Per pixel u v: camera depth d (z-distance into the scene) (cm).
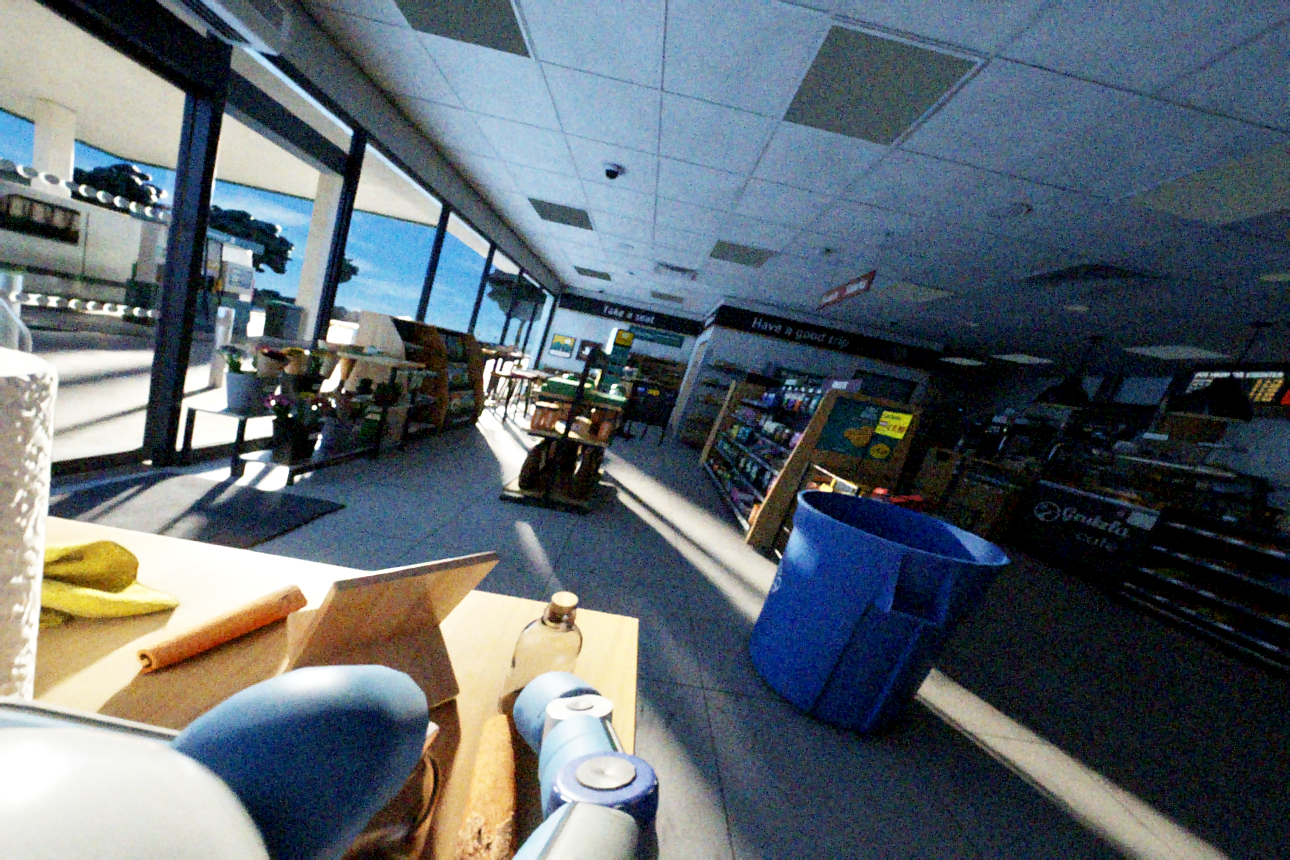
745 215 321.4
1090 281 310.8
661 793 93.9
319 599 31.8
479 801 18.8
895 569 110.3
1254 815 123.7
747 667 143.5
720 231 363.7
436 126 281.5
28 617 17.4
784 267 425.9
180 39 157.0
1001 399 790.1
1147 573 290.6
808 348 619.1
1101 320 390.6
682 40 168.8
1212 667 221.2
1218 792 130.1
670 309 801.9
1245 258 240.9
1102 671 192.2
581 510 252.8
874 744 120.9
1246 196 190.5
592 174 305.2
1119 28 130.0
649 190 312.3
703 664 140.4
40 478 16.3
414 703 5.1
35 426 15.5
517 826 19.4
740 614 177.0
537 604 36.9
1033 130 178.1
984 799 109.9
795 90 182.3
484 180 358.9
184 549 34.5
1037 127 176.0
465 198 377.5
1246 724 172.4
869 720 121.5
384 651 25.4
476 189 384.4
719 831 88.4
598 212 379.1
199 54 163.8
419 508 216.1
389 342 299.1
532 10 169.3
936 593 111.3
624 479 356.4
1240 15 119.8
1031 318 426.4
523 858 5.3
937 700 146.8
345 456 246.1
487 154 307.9
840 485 207.9
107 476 182.9
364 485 231.0
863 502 168.2
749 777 102.3
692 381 637.4
